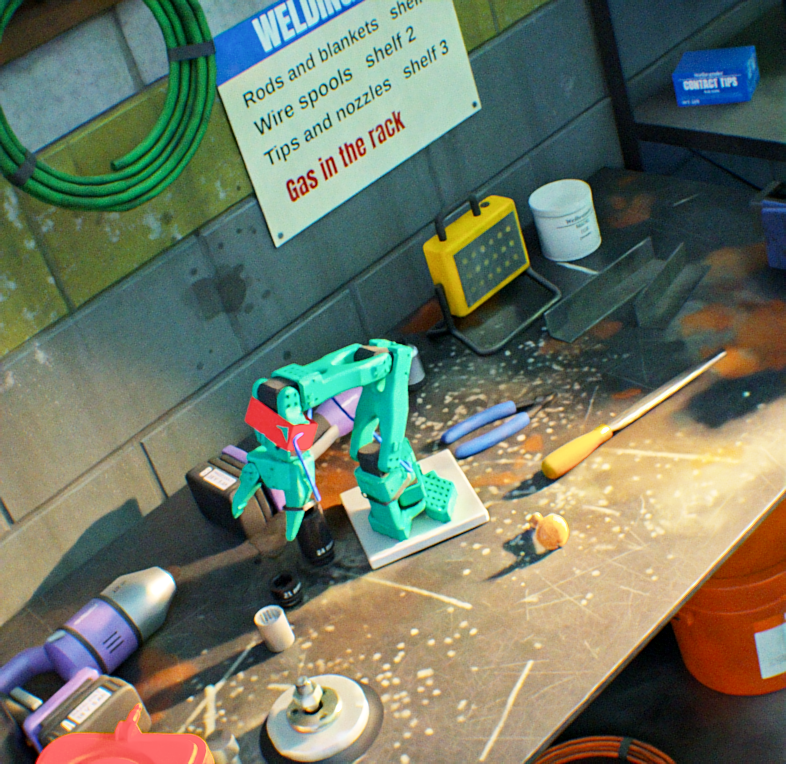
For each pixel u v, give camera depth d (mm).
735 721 2222
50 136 1668
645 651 2401
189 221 1832
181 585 1742
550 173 2283
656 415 1761
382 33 1970
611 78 2307
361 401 1612
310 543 1670
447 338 2047
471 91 2113
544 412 1832
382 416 1588
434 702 1463
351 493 1774
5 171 1558
